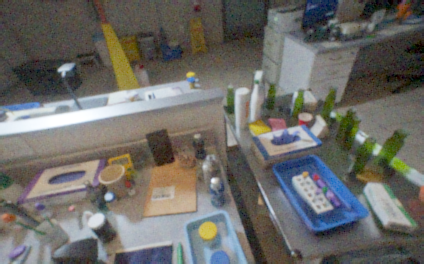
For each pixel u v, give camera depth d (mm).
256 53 4148
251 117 1078
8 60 3737
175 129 840
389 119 2322
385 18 2293
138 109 763
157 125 812
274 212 699
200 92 820
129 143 813
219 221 641
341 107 2564
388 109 2454
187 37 4594
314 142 832
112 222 678
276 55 2736
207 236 554
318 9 2220
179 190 743
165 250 591
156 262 568
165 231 640
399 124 2249
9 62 3740
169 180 780
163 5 4158
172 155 823
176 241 615
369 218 660
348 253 856
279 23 2543
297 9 2680
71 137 771
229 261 514
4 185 723
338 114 1041
